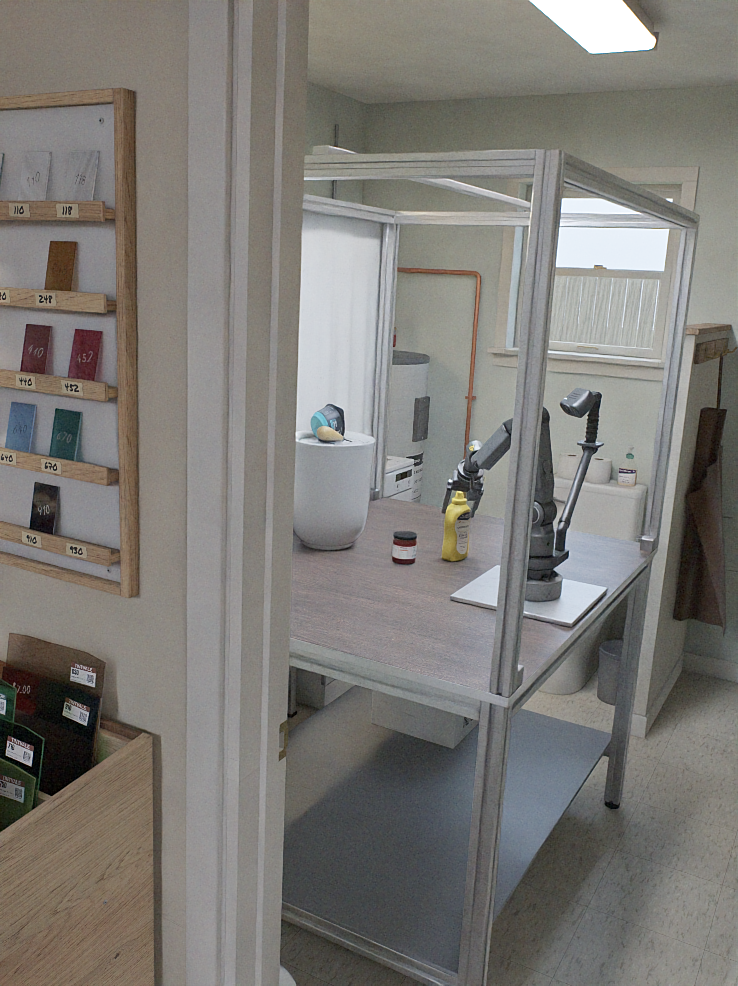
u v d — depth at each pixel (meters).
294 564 2.423
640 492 3.838
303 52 1.144
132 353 1.214
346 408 2.982
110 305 1.187
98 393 1.209
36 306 1.235
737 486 3.819
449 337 4.329
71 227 1.222
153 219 1.169
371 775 2.626
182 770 1.326
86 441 1.280
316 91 3.941
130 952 1.347
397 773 2.644
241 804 1.291
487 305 4.208
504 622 1.686
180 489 1.230
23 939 1.150
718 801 3.017
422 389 4.125
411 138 4.241
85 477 1.249
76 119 1.184
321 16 2.906
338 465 2.464
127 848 1.304
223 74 1.063
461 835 2.361
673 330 2.602
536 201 1.508
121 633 1.336
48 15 1.193
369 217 2.831
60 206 1.181
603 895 2.519
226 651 1.242
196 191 1.112
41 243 1.254
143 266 1.191
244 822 1.306
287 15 1.084
